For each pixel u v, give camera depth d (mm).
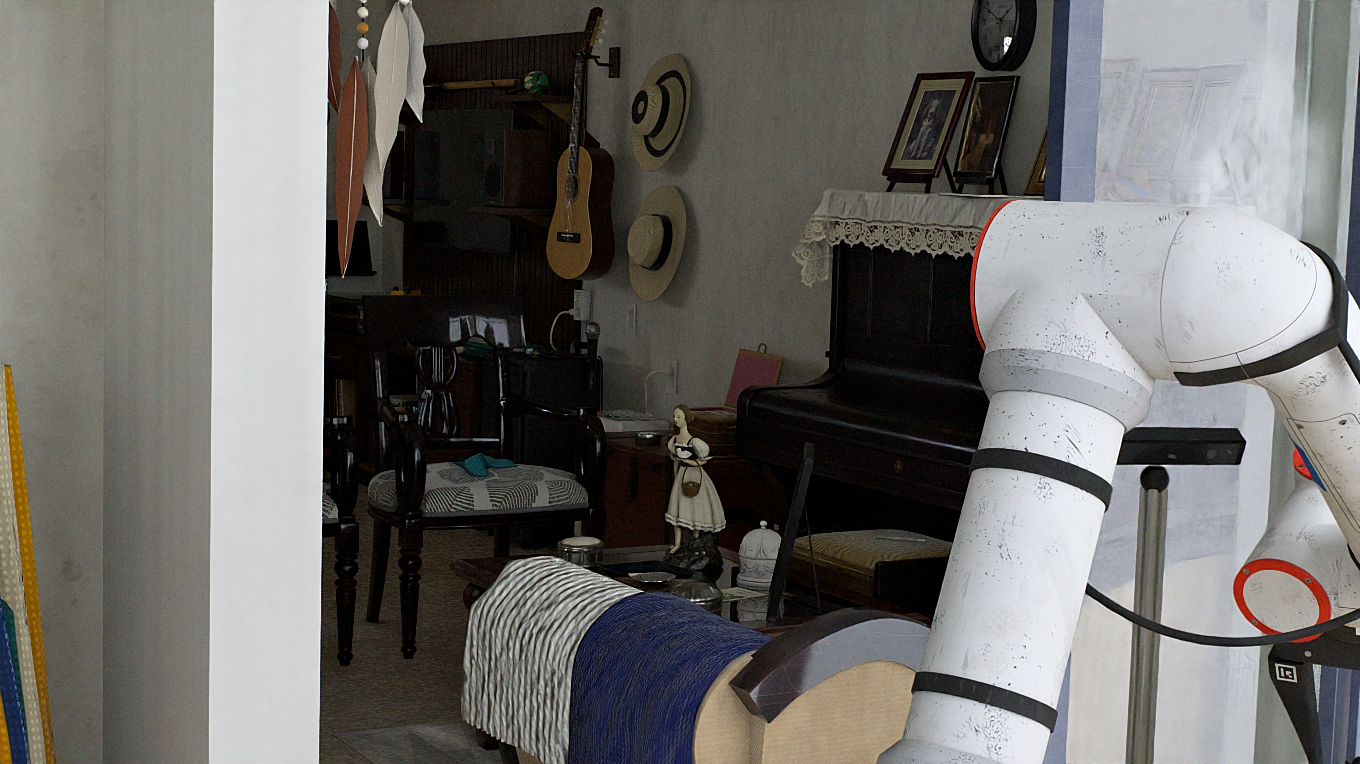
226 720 1550
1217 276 1330
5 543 1624
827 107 6466
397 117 1578
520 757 3188
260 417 1539
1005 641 1337
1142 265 1355
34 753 1660
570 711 2856
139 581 1698
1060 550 1355
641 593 2895
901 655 2674
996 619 1341
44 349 1752
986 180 5494
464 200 8516
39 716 1657
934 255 5341
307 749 1584
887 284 5613
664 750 2627
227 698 1549
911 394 5453
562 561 3173
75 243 1756
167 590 1629
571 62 7892
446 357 7931
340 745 4908
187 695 1589
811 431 5358
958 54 5892
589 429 5985
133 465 1705
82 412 1773
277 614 1561
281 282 1536
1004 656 1335
